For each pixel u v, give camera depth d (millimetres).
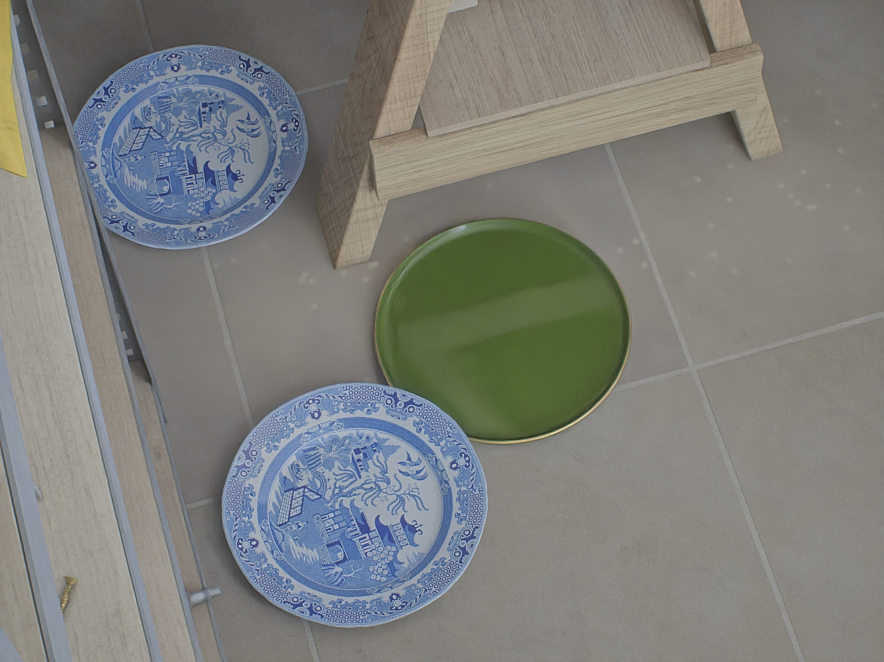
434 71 2159
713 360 2275
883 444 2222
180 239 2342
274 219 2376
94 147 2408
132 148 2418
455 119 2132
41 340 1228
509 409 2248
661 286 2318
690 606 2149
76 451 1195
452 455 2215
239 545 2175
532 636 2142
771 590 2153
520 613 2154
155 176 2400
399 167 2162
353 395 2248
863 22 2468
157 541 1638
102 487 1184
